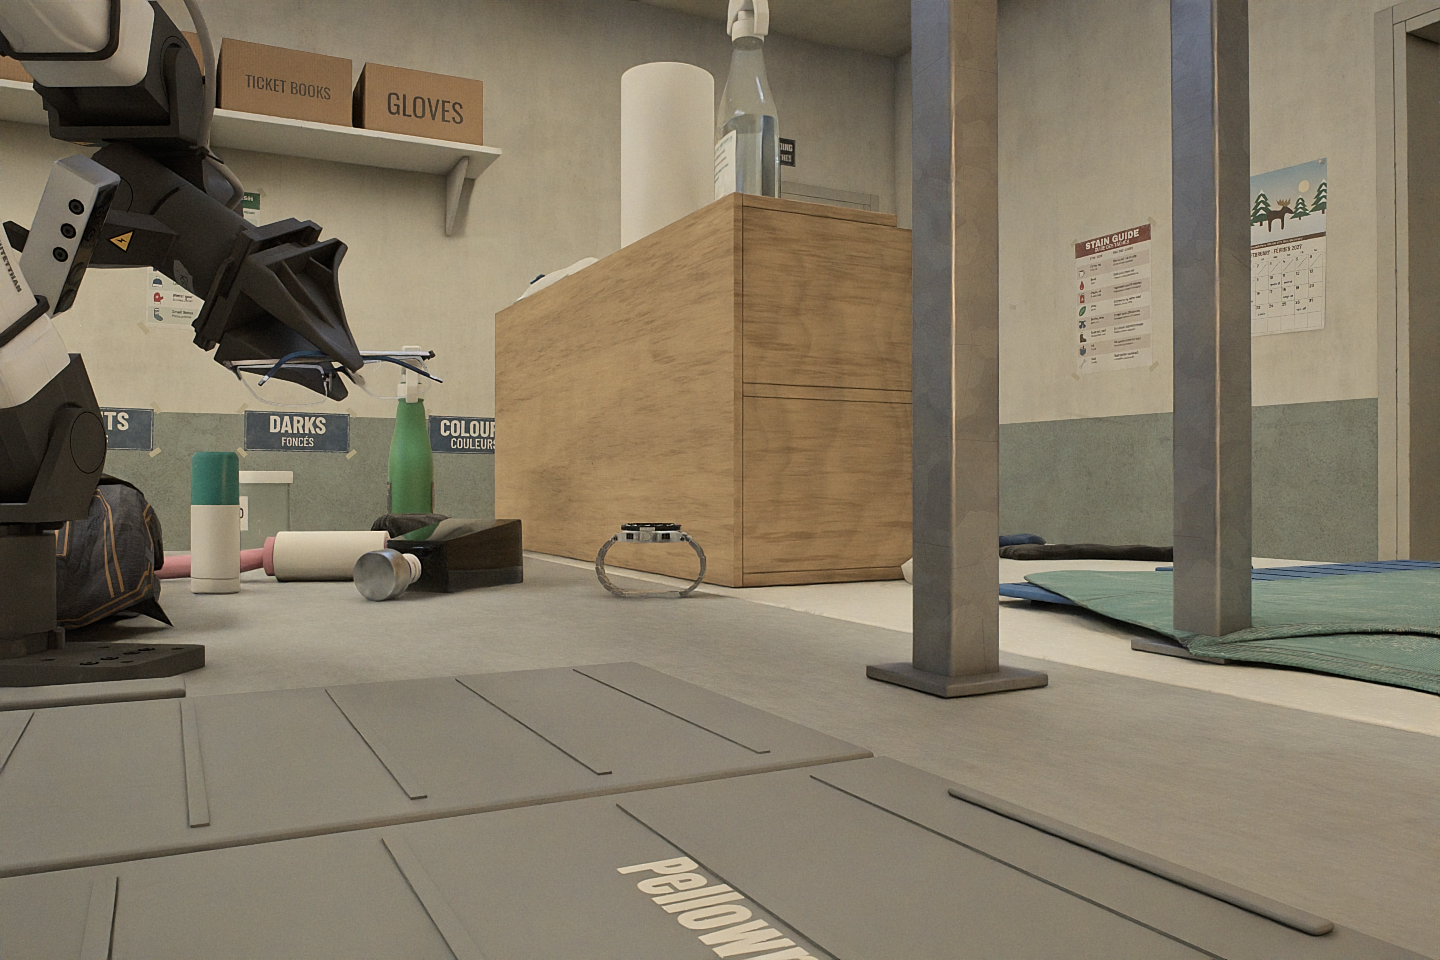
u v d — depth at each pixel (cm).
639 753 31.5
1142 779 33.6
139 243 62.3
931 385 49.5
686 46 383.3
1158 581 82.0
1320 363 268.6
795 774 29.2
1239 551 57.5
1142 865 21.8
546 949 18.2
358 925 19.1
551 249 360.0
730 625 70.7
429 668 54.1
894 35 402.4
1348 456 262.1
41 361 51.9
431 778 28.8
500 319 160.9
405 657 57.6
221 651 59.4
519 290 354.9
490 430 350.4
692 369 102.7
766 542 96.8
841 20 389.3
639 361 114.0
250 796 27.0
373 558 85.2
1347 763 35.4
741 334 95.6
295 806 26.2
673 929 19.0
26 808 25.9
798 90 405.0
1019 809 25.4
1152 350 314.9
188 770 29.2
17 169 289.5
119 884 21.0
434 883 21.2
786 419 97.8
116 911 19.7
